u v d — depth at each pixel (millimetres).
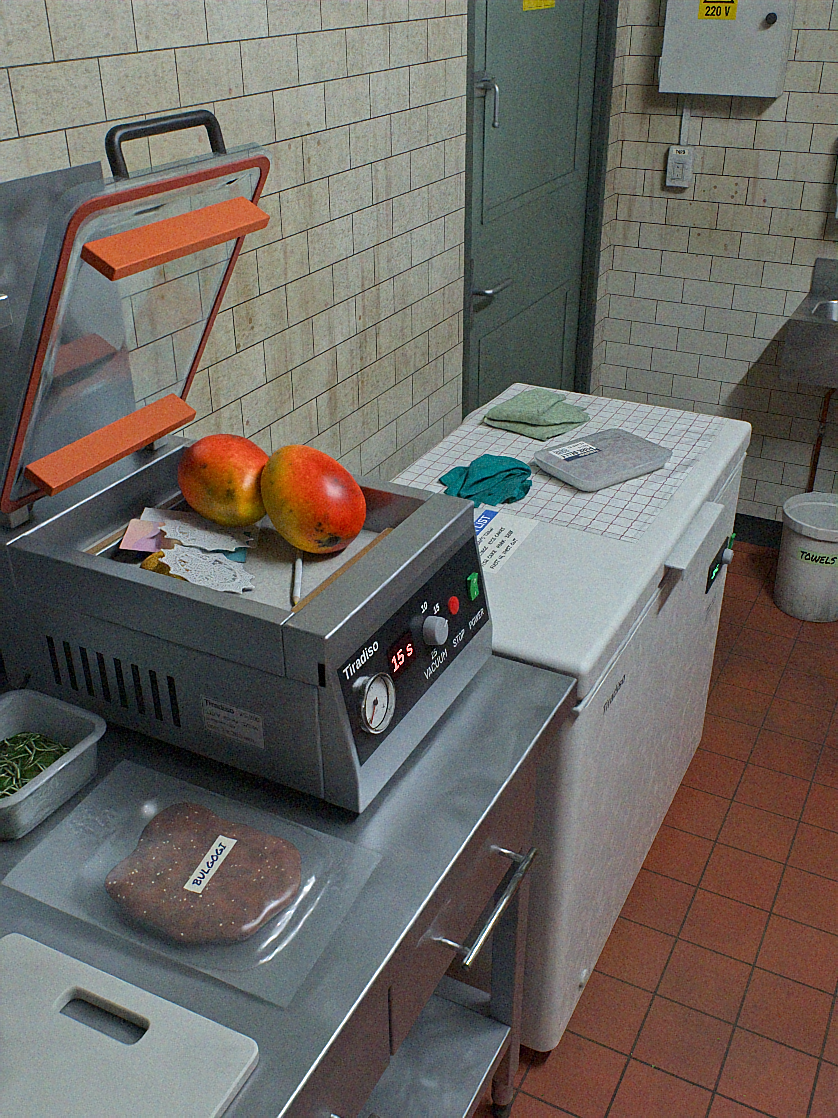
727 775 2586
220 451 1364
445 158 2273
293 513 1300
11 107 1279
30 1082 905
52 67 1319
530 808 1441
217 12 1557
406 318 2277
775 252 3154
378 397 2245
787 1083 1885
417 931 1085
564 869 1678
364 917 1077
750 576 3402
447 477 1997
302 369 1965
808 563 3084
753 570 3435
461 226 2411
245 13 1611
